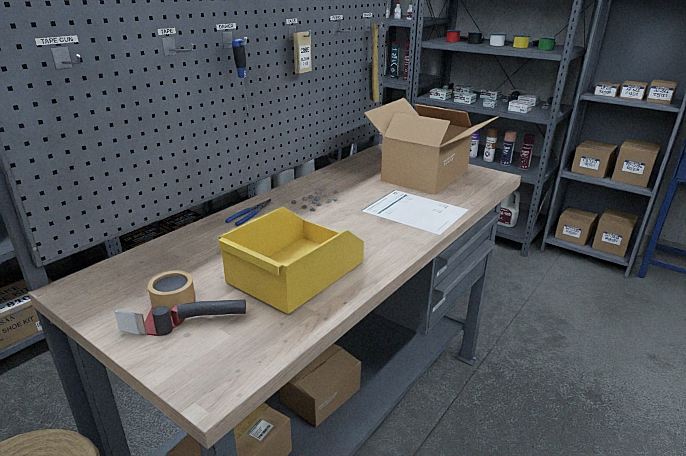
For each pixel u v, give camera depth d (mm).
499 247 3197
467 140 1808
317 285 1130
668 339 2394
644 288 2789
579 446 1838
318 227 1326
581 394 2069
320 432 1653
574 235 3034
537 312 2576
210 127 1396
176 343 988
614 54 2779
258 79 1487
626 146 2696
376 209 1569
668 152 2517
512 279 2857
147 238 2796
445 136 1896
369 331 2128
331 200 1630
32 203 1071
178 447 1421
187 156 1362
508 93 3245
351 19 1755
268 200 1596
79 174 1135
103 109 1136
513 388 2095
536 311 2584
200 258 1286
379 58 1966
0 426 1890
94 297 1126
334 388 1682
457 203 1620
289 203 1605
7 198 1047
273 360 947
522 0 2987
